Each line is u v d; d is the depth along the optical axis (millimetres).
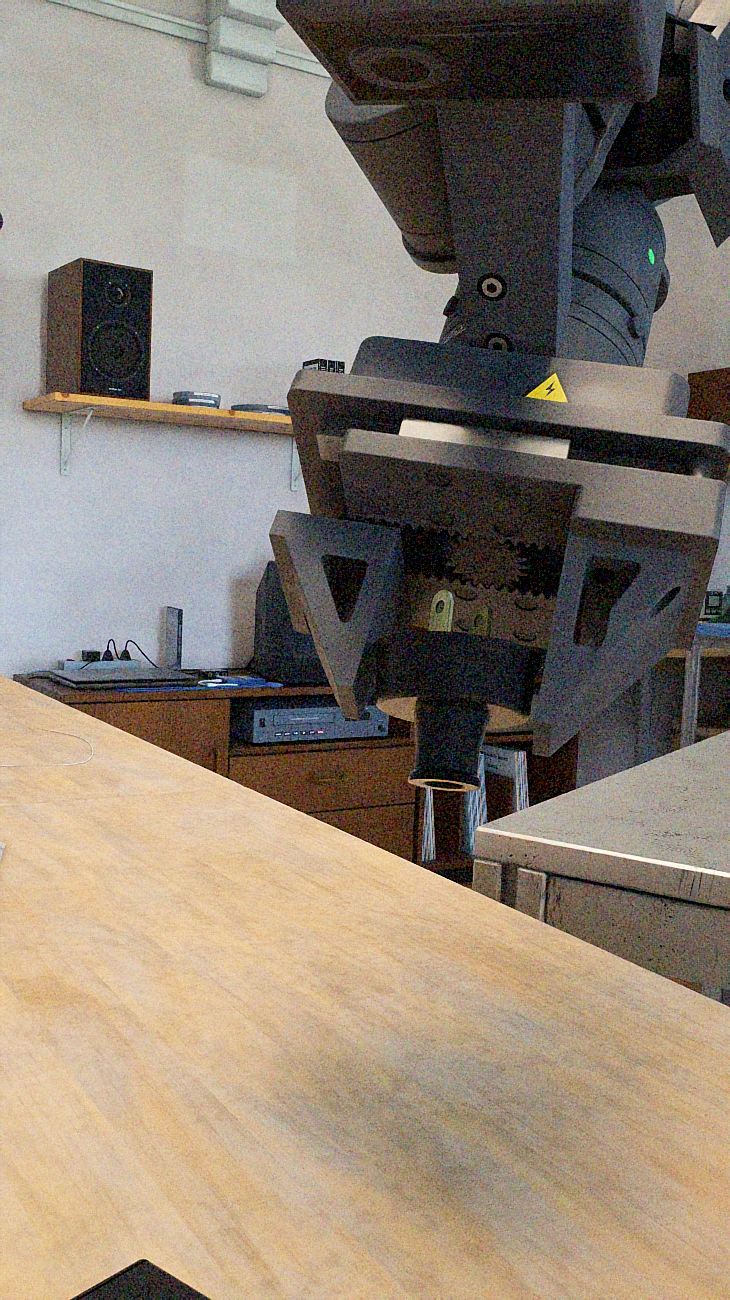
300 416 292
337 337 3656
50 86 3135
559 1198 273
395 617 303
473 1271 244
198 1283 236
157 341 3357
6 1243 247
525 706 265
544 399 279
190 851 564
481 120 252
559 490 263
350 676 270
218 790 703
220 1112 308
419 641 260
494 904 499
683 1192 278
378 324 3727
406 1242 253
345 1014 376
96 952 422
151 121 3287
